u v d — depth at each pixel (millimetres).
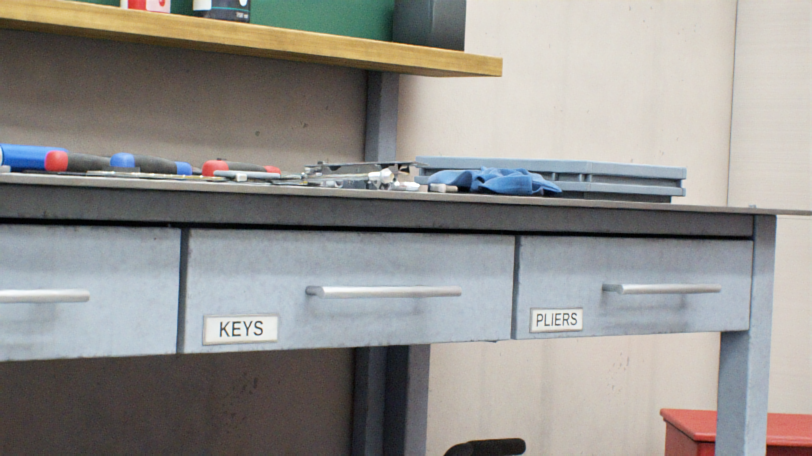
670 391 3506
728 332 2461
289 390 2793
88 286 1657
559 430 3268
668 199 2516
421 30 2766
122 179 1604
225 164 1965
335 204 1882
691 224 2335
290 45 2520
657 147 3439
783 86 3526
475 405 3102
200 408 2668
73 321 1647
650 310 2272
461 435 3081
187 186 1657
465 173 2108
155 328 1715
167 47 2538
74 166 2071
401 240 1947
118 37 2399
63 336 1640
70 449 2506
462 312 2022
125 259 1686
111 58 2524
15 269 1600
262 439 2758
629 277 2238
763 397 2465
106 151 2525
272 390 2768
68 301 1591
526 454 3205
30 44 2428
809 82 3488
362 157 2882
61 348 1639
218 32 2426
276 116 2748
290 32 2518
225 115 2676
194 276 1745
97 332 1667
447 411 3053
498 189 2086
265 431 2762
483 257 2043
